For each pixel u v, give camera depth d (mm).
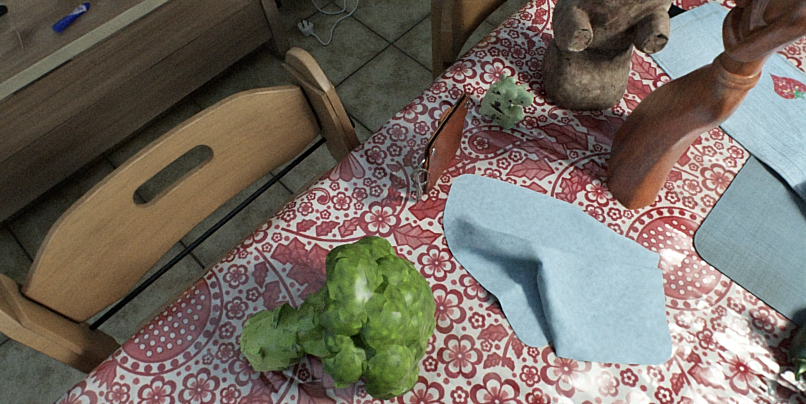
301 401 423
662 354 437
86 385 428
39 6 1107
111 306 1227
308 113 621
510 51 612
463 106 457
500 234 466
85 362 505
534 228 498
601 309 457
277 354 393
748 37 319
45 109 1133
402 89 1556
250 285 470
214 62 1424
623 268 469
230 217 622
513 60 608
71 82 1139
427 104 570
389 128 558
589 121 564
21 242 1315
